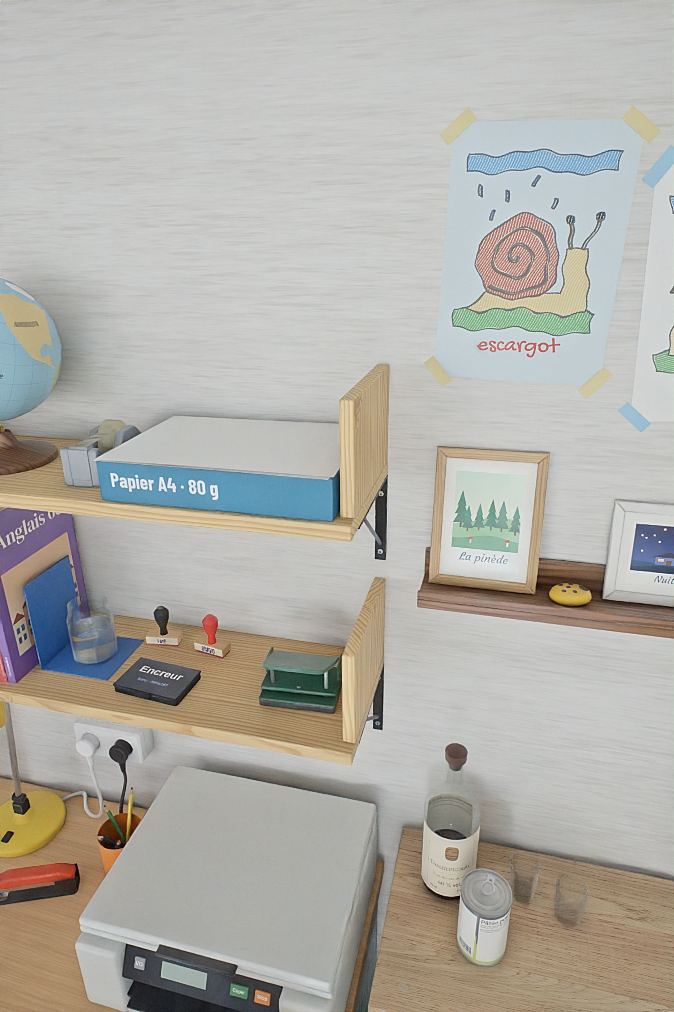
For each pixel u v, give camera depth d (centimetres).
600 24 69.4
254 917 95.4
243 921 94.8
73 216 92.2
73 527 110.6
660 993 91.7
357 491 74.9
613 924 100.8
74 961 106.4
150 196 88.4
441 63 74.3
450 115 76.0
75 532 113.7
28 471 91.7
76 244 93.6
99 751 126.8
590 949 97.4
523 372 84.6
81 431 105.5
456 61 73.9
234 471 74.6
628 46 69.5
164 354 96.6
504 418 87.6
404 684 108.1
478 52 73.1
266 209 85.2
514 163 76.1
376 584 99.1
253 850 105.7
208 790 117.3
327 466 75.4
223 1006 95.3
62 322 98.9
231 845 106.7
